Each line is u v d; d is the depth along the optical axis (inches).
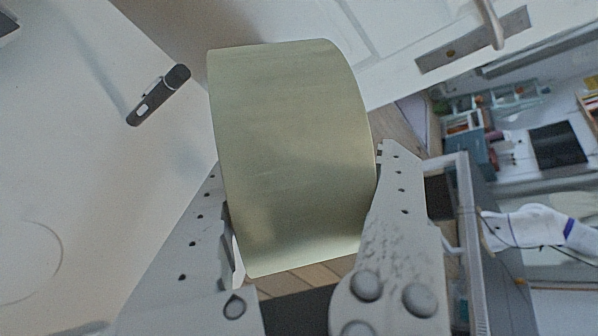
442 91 168.67
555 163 129.40
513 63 157.43
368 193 3.71
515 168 143.34
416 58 22.15
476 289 46.49
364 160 3.59
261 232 3.56
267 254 3.82
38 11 10.38
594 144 127.03
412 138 128.49
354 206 3.74
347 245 4.24
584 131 133.22
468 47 20.40
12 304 8.12
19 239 8.55
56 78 10.27
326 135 3.50
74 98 10.52
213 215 3.32
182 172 12.92
